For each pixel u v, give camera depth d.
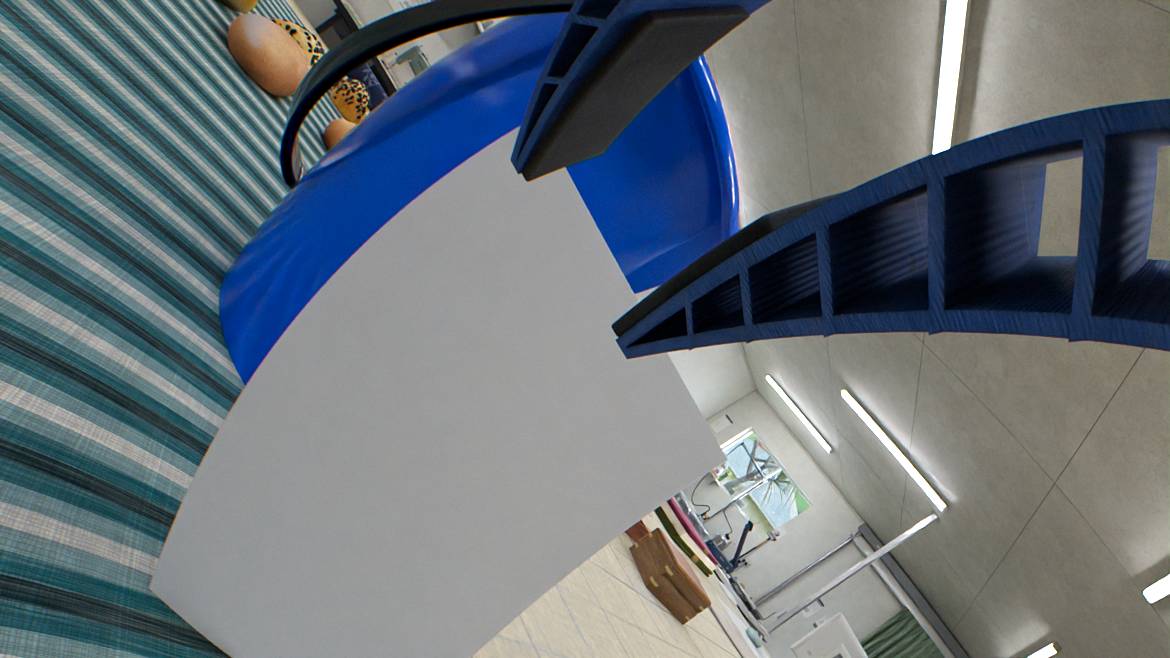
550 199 0.080
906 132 1.633
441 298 0.080
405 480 0.105
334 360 0.069
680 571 0.864
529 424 0.120
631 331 0.051
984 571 4.482
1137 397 1.822
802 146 2.222
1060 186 1.348
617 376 0.127
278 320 0.092
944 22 0.938
